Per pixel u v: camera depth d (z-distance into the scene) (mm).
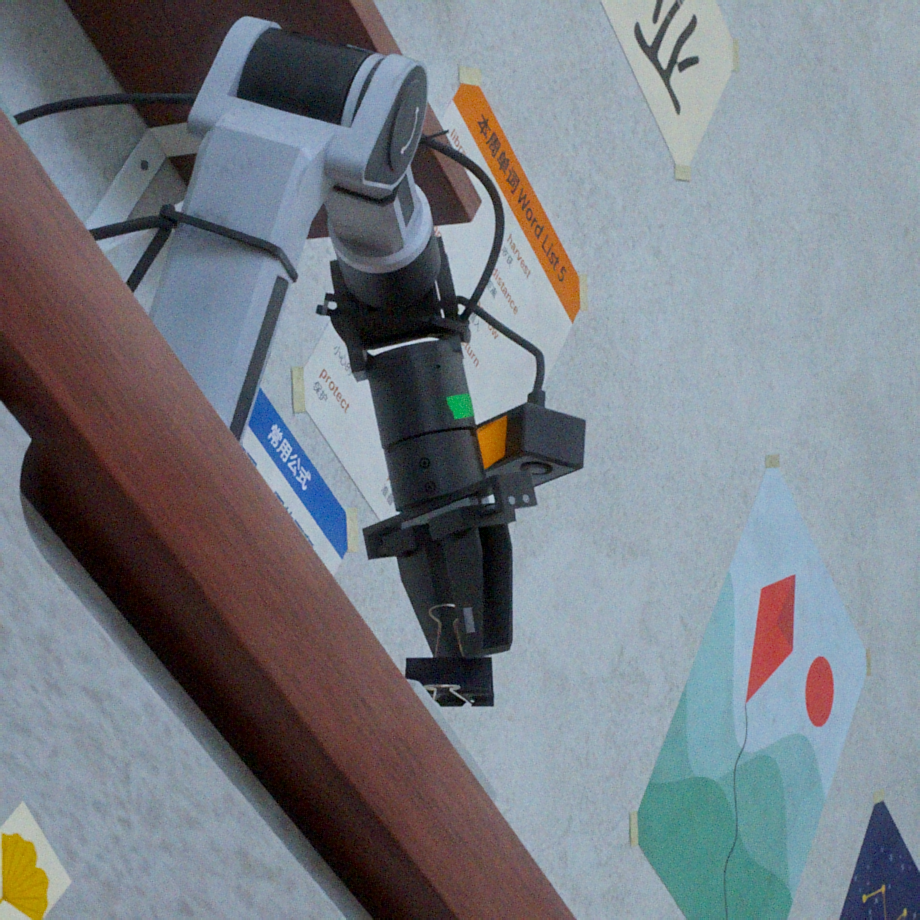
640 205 1969
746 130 2153
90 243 477
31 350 462
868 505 2424
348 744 560
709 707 2092
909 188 2519
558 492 1849
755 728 2179
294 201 930
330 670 553
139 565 513
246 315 928
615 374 1932
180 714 538
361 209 1099
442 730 598
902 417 2507
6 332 456
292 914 550
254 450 1499
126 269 1389
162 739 507
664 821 2015
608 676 1926
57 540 501
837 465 2350
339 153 949
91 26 1346
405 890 603
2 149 455
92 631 487
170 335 937
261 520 529
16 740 467
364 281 1162
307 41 983
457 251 1712
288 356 1532
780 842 2232
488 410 1752
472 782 610
